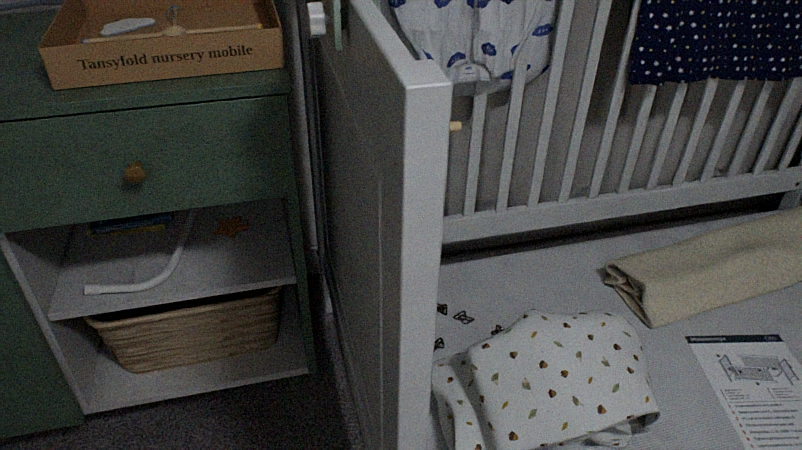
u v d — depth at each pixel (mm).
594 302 1359
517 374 965
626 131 1606
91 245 1154
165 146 848
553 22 1237
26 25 1010
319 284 1586
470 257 1682
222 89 817
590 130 1573
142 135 830
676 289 1299
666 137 1456
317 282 1592
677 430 1093
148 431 1224
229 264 1115
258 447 1200
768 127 1729
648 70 1286
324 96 946
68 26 921
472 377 1053
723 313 1335
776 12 1304
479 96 1259
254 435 1221
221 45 826
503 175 1400
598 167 1459
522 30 1142
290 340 1286
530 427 937
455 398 1033
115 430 1225
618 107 1366
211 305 1123
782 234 1443
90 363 1190
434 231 473
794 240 1421
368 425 989
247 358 1245
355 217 791
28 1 1047
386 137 526
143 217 1175
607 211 1547
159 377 1202
